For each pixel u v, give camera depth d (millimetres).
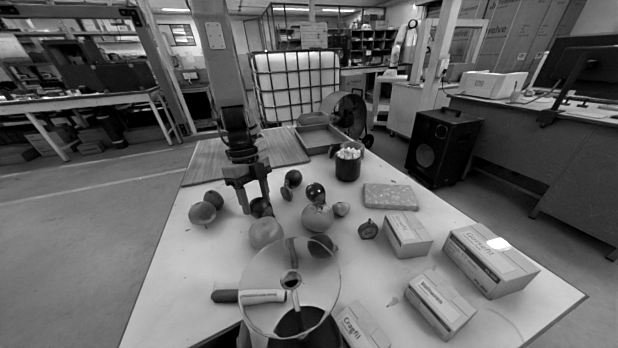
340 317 292
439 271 383
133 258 1324
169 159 2627
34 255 1375
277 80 2557
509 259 334
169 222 526
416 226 417
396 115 2715
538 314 316
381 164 752
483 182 1916
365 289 359
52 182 2225
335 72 2808
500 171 2072
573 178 1239
